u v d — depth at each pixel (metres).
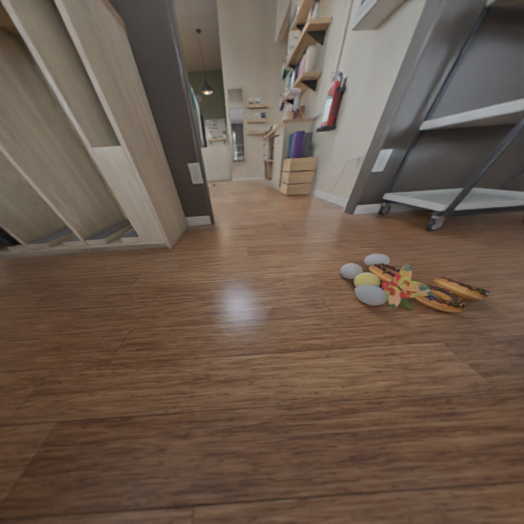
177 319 0.447
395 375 0.303
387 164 0.962
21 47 0.609
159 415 0.274
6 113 0.552
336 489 0.202
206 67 4.363
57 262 0.791
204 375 0.322
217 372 0.326
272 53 2.879
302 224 1.056
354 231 0.905
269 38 2.769
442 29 0.642
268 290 0.527
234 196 2.177
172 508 0.198
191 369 0.333
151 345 0.385
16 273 0.722
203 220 1.137
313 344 0.363
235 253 0.762
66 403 0.296
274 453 0.230
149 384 0.314
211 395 0.293
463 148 0.925
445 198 0.947
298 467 0.219
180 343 0.385
